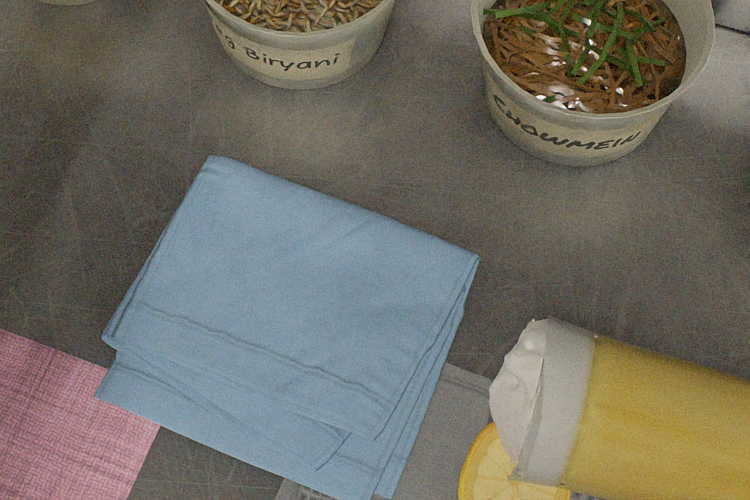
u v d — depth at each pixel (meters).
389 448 0.671
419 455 0.673
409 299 0.705
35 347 0.705
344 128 0.764
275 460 0.670
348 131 0.763
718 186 0.741
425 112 0.767
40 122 0.770
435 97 0.772
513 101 0.713
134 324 0.701
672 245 0.726
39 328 0.712
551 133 0.716
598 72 0.720
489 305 0.712
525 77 0.717
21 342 0.707
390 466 0.668
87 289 0.722
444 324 0.698
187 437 0.683
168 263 0.715
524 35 0.729
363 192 0.745
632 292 0.714
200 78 0.781
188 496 0.669
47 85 0.781
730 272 0.718
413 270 0.712
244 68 0.776
